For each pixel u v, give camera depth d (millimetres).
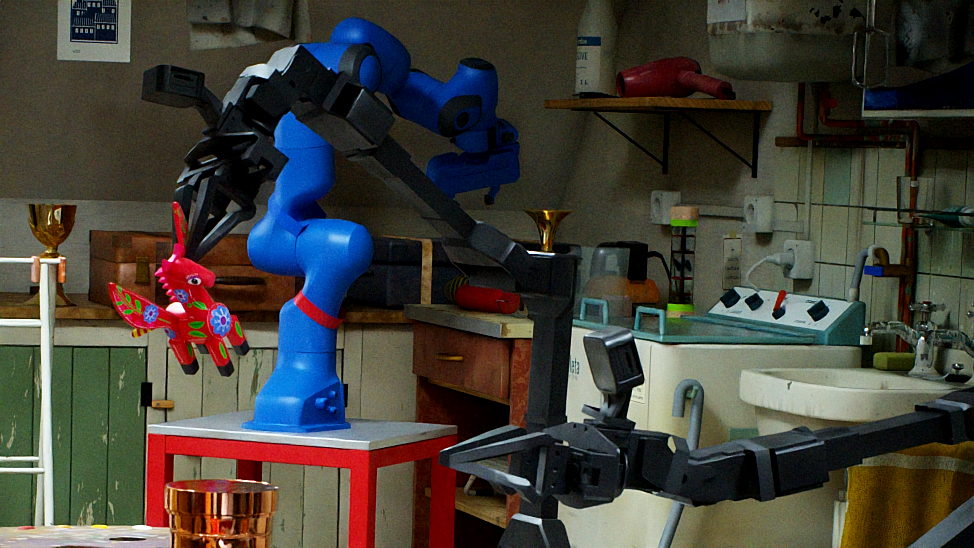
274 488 2032
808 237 5508
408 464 6265
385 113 2658
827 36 5138
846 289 5353
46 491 4677
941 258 4991
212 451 5324
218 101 2614
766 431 4855
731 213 5855
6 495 6022
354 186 6707
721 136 5931
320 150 5328
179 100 2592
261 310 6075
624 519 5163
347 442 5203
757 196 5666
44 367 4694
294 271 5405
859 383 4992
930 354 4941
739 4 5167
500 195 6821
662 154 6242
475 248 2734
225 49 6316
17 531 3164
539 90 6589
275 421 5337
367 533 5207
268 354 6144
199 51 6306
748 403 4872
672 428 5020
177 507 2008
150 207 6621
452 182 5831
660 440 2264
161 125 6448
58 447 6041
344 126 2648
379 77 5356
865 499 4545
